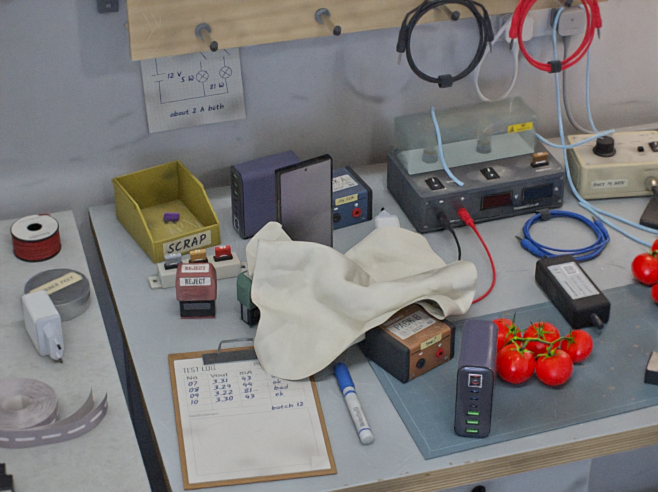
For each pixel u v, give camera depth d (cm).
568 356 167.7
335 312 174.1
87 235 204.5
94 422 163.0
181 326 178.4
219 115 199.6
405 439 161.8
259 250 171.2
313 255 173.0
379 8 174.1
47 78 190.8
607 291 183.6
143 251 191.3
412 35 202.1
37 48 188.3
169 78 195.2
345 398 166.3
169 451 160.3
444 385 168.9
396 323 170.6
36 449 160.5
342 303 171.7
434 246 192.1
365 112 206.4
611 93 215.9
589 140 199.9
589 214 198.2
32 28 186.7
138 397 211.0
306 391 167.8
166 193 199.3
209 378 169.7
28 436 159.7
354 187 194.9
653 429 163.9
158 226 195.2
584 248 189.6
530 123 197.2
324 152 207.9
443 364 172.0
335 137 207.2
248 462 158.2
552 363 166.7
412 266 182.5
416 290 171.5
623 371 170.8
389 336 168.6
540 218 196.7
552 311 180.2
